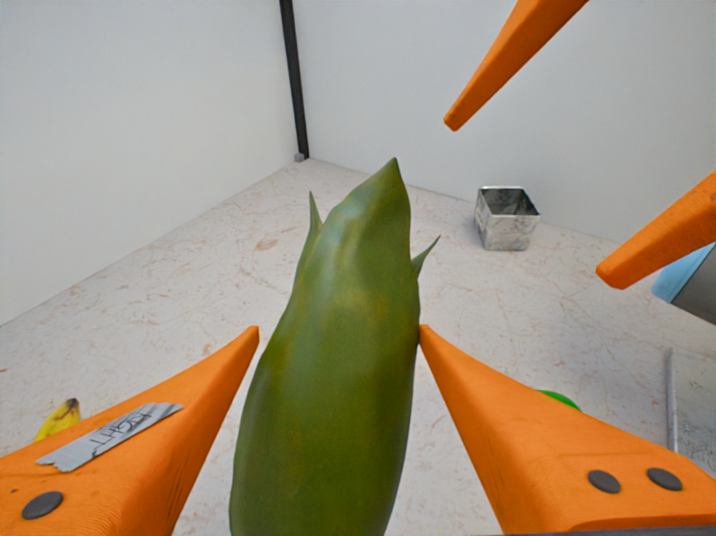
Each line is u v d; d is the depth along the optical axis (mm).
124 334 500
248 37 694
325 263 129
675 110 515
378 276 131
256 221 714
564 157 623
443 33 617
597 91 550
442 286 570
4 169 460
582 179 628
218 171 737
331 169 889
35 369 458
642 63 506
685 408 397
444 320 516
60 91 482
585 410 413
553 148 625
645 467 60
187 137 656
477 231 672
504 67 145
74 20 470
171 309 535
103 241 592
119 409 76
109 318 522
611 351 474
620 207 620
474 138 688
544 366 457
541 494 57
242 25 675
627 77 523
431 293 558
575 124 588
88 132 524
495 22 570
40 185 497
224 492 351
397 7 633
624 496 55
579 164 617
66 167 515
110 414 74
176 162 653
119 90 539
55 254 540
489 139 674
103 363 464
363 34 691
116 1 501
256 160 814
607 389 433
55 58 466
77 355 474
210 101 670
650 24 481
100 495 53
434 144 737
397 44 668
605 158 592
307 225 702
